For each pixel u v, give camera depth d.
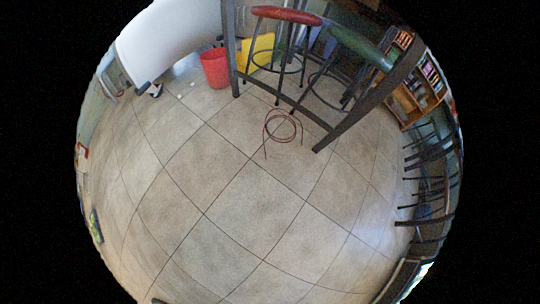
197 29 0.405
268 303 0.284
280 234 0.405
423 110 0.422
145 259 0.253
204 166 0.455
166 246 0.317
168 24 0.216
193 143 0.480
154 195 0.380
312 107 0.628
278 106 0.598
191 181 0.428
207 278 0.302
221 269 0.329
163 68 0.425
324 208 0.454
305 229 0.419
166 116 0.509
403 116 0.645
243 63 0.555
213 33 0.527
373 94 0.189
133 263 0.201
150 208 0.357
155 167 0.419
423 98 0.368
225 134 0.511
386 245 0.401
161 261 0.281
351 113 0.274
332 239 0.412
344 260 0.377
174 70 0.654
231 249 0.365
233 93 0.560
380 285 0.280
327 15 0.506
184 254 0.324
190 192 0.414
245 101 0.586
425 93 0.303
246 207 0.425
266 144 0.518
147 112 0.505
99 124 0.393
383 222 0.451
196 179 0.434
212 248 0.355
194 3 0.197
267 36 0.493
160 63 0.383
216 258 0.343
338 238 0.414
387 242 0.408
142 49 0.207
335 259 0.379
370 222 0.448
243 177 0.460
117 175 0.353
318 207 0.453
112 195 0.304
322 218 0.439
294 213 0.436
